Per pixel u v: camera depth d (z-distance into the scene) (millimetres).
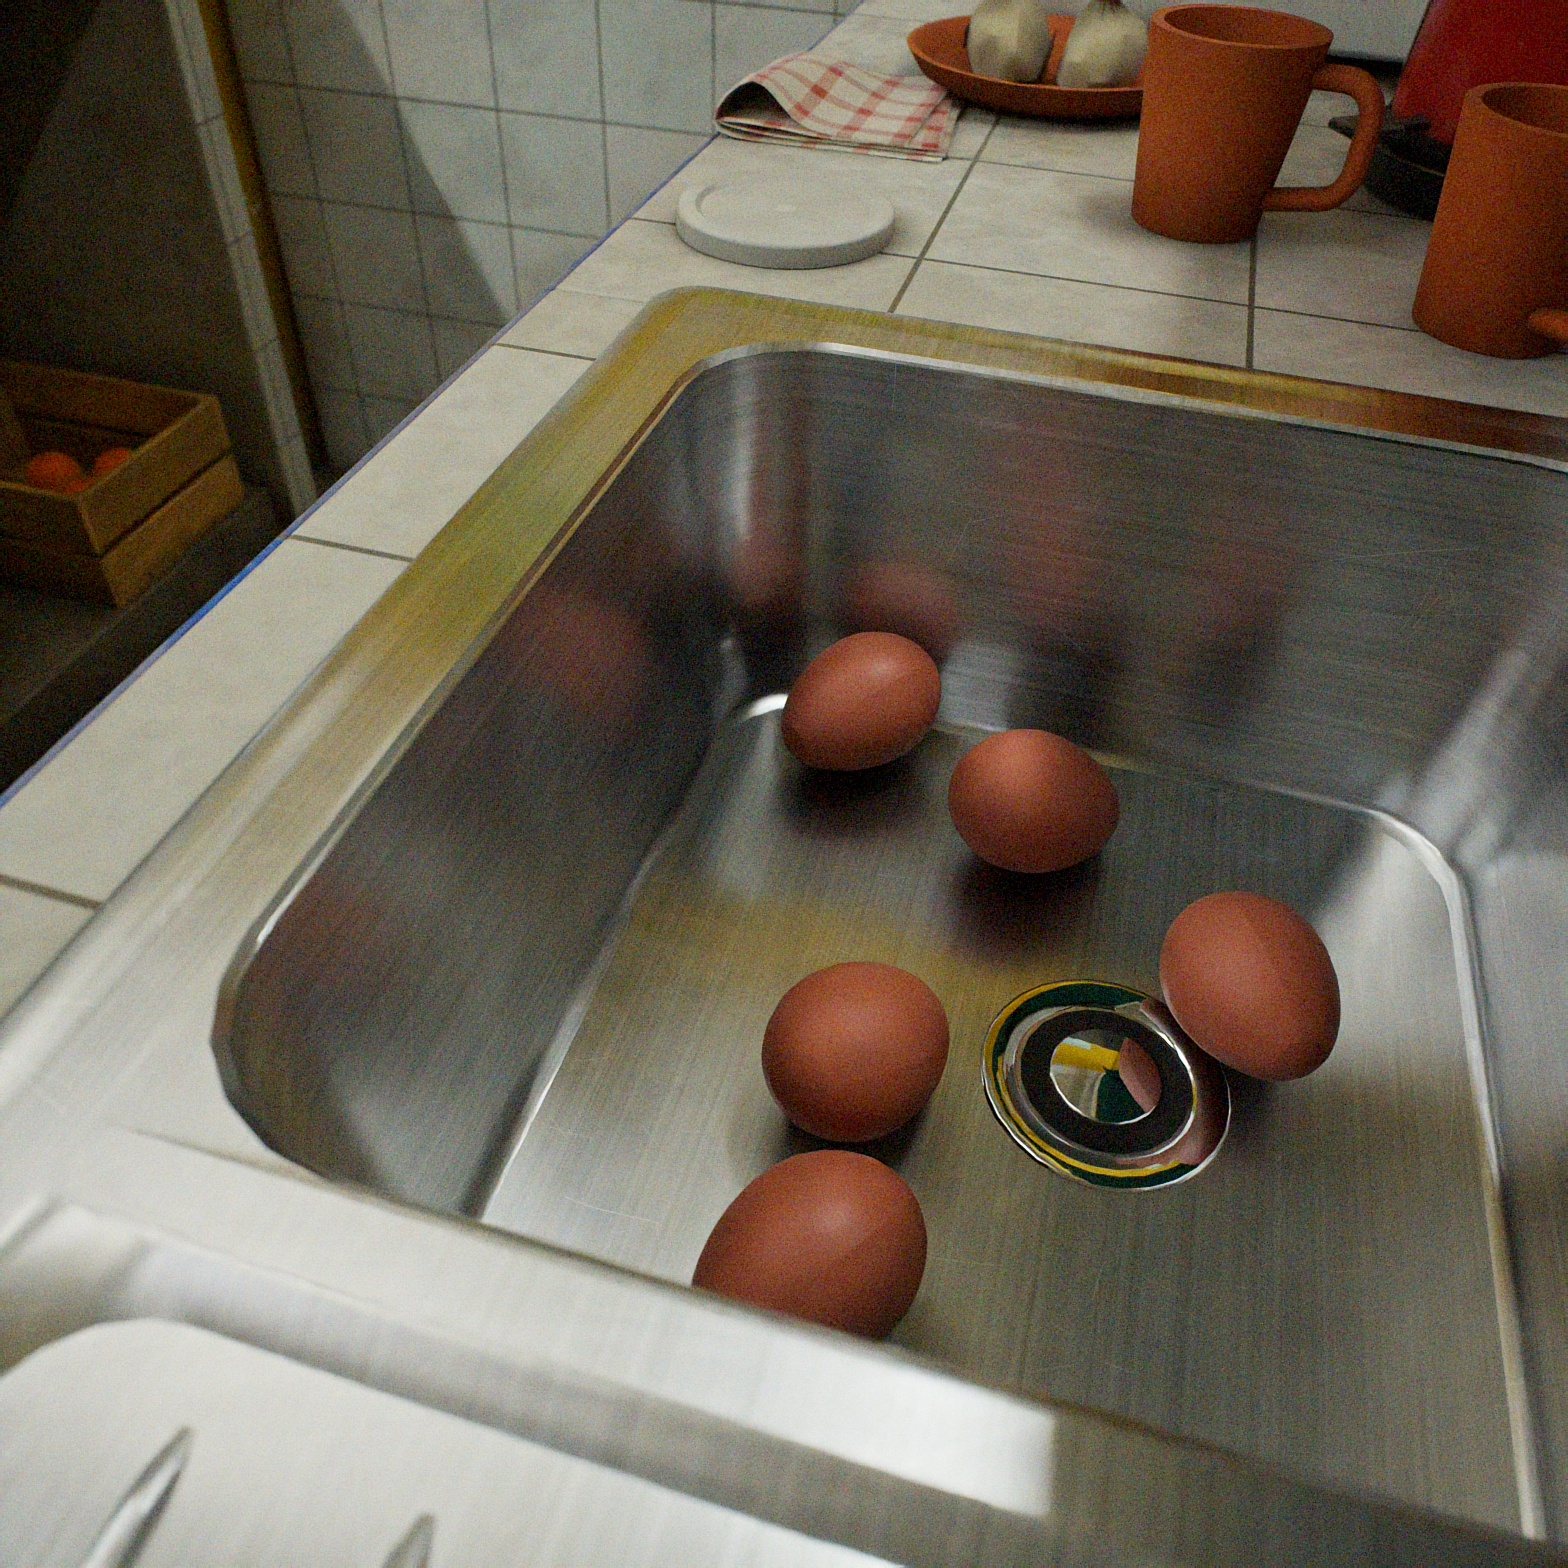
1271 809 569
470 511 408
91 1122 246
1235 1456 209
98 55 1545
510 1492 206
